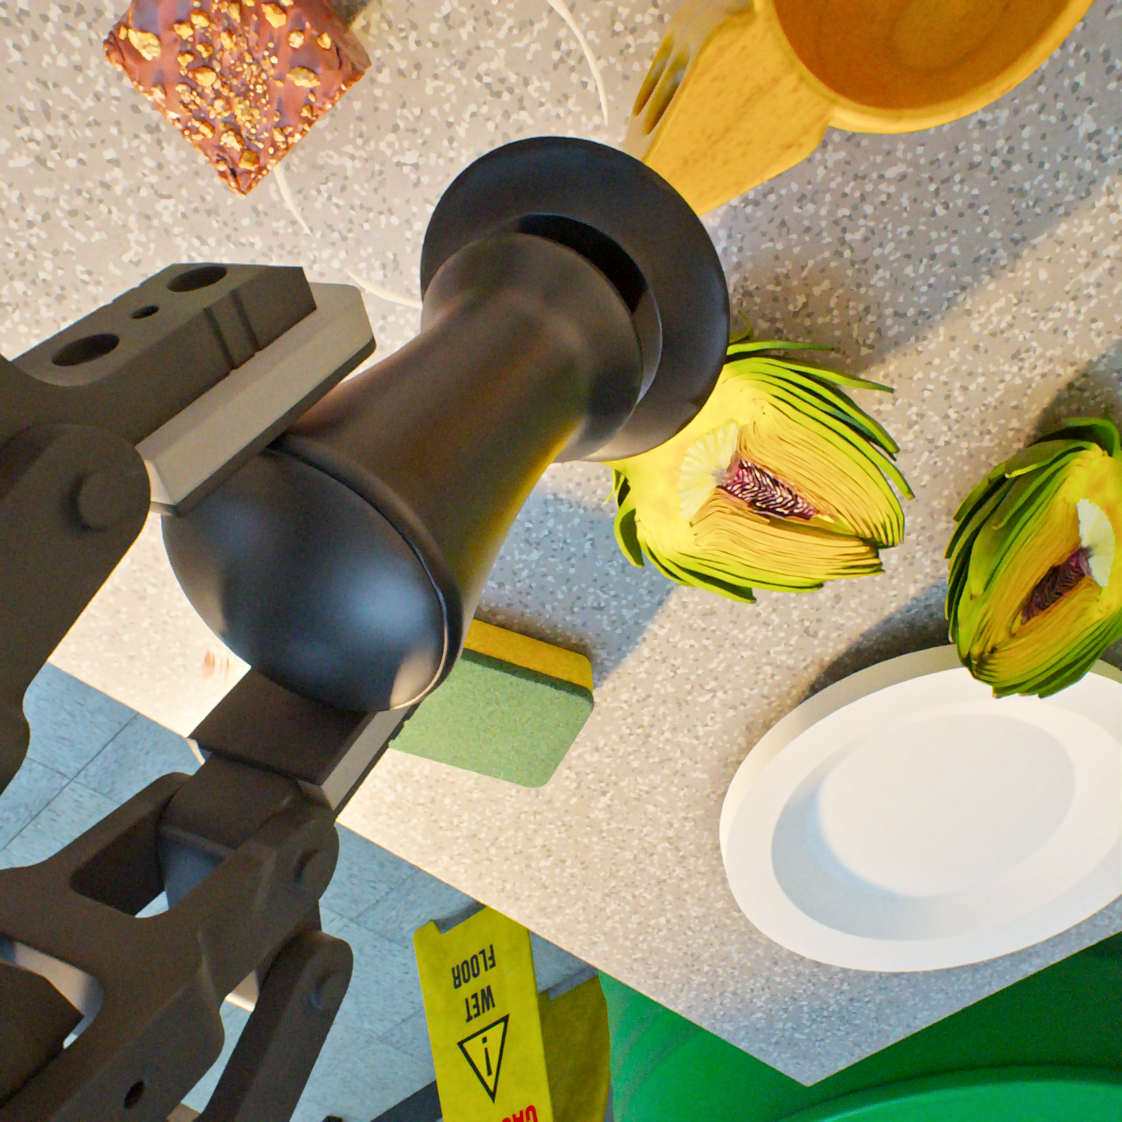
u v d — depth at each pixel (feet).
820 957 1.723
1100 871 1.632
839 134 1.043
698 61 0.766
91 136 1.009
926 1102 2.305
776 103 0.783
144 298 0.334
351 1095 7.670
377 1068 7.471
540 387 0.463
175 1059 0.315
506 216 0.551
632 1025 3.078
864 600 1.403
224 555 0.356
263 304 0.339
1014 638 1.195
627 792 1.609
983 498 1.245
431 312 0.530
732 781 1.530
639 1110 2.877
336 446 0.341
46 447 0.258
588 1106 5.717
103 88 0.985
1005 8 0.854
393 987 6.887
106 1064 0.290
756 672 1.472
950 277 1.138
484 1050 5.737
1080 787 1.573
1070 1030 2.411
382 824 1.622
